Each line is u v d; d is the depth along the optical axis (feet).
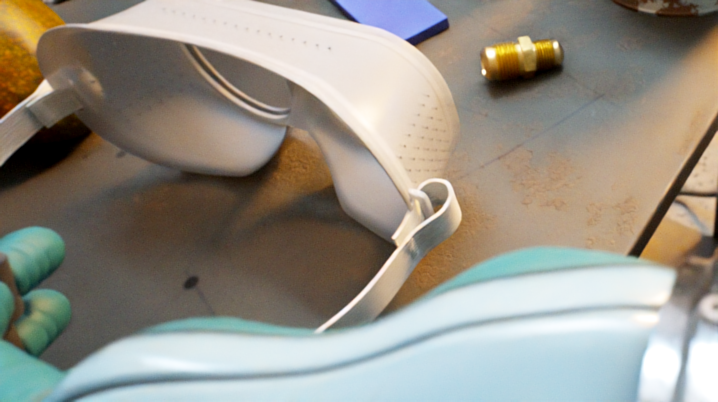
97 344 0.768
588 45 1.095
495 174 0.902
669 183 0.860
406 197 0.639
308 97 0.865
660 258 3.064
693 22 1.112
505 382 0.232
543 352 0.235
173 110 0.957
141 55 0.907
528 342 0.237
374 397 0.237
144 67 0.916
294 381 0.245
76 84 0.860
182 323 0.273
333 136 0.890
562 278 0.264
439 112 0.743
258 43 0.728
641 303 0.249
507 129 0.965
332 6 1.266
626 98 0.989
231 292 0.803
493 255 0.804
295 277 0.809
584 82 1.026
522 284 0.263
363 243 0.838
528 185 0.882
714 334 0.214
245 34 0.746
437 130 0.740
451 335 0.242
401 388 0.236
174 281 0.823
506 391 0.231
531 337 0.238
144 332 0.267
